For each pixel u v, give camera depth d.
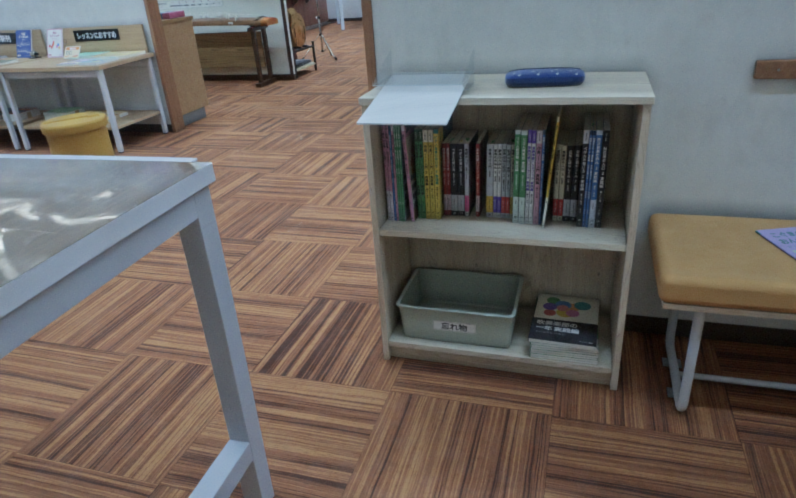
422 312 1.755
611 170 1.676
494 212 1.665
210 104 5.602
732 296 1.329
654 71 1.555
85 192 0.925
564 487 1.364
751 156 1.577
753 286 1.310
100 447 1.573
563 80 1.434
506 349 1.734
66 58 4.468
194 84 4.936
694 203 1.672
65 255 0.735
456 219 1.676
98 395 1.772
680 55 1.522
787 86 1.483
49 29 4.569
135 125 4.776
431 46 1.689
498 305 1.935
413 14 1.665
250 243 2.695
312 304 2.170
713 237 1.517
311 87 6.096
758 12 1.434
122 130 4.835
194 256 1.059
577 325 1.716
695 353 1.446
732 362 1.726
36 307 0.709
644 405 1.590
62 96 4.861
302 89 6.025
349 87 5.976
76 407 1.728
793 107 1.500
